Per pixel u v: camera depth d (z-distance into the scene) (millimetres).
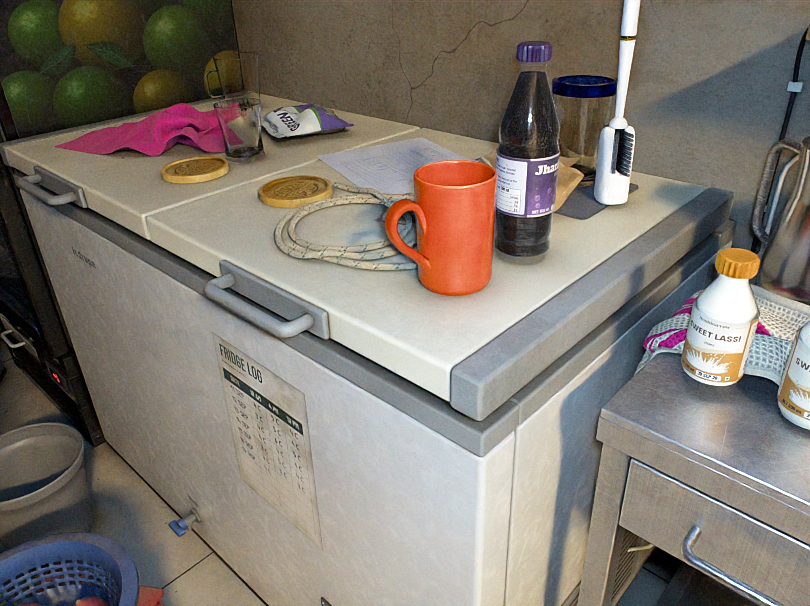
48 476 1549
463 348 600
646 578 1357
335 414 767
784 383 579
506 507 680
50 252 1355
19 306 1642
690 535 585
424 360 594
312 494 900
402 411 663
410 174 1037
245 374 902
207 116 1333
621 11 1021
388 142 1204
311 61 1575
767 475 534
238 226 874
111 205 989
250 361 874
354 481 799
